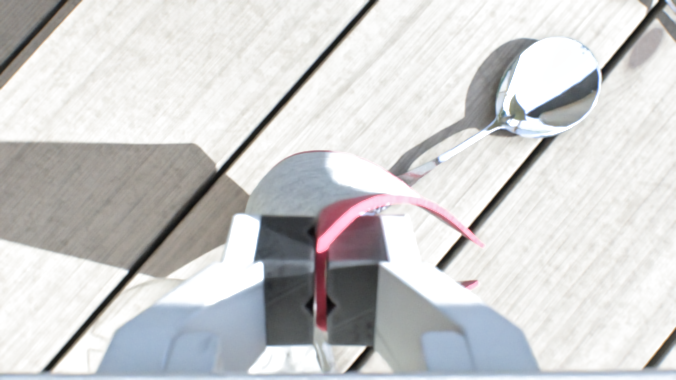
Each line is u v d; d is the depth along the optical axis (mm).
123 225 368
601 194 377
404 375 59
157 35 376
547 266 373
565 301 372
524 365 69
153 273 367
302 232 97
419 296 82
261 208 183
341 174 200
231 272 86
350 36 379
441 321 79
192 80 374
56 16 667
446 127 377
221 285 83
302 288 92
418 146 376
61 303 365
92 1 376
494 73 380
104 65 374
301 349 354
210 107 374
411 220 373
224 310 83
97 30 375
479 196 375
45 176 369
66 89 372
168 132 372
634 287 374
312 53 377
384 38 379
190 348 71
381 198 105
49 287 365
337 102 376
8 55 664
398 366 92
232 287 83
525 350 71
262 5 378
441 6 381
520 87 376
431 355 70
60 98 372
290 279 91
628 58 382
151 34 376
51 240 367
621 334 372
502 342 73
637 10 384
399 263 89
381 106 377
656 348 372
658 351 379
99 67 374
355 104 376
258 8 378
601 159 378
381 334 95
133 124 372
